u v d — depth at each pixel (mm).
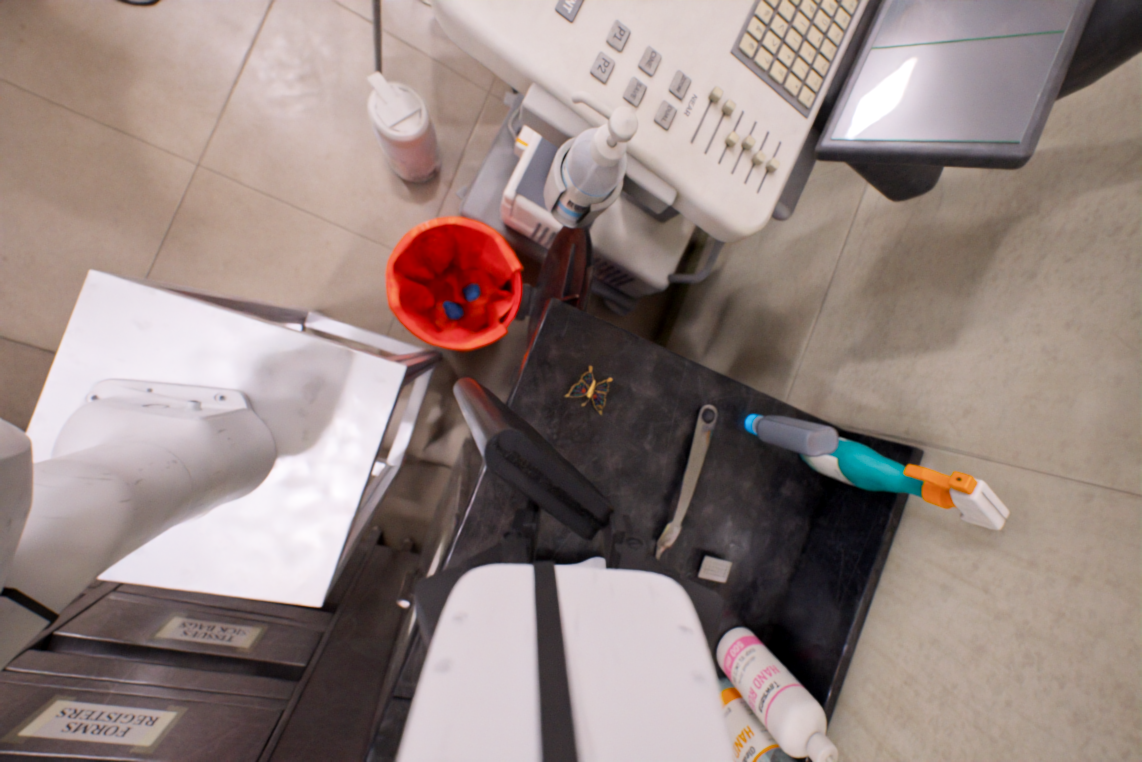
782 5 438
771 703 479
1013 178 558
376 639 817
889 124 412
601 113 295
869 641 509
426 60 1184
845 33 469
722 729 110
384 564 1062
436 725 104
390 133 934
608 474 514
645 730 105
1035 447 436
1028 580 404
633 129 299
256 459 516
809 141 524
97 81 979
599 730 103
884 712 469
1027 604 399
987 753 387
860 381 656
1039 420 441
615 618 140
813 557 595
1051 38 366
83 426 428
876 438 576
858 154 426
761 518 589
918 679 453
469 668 119
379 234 1179
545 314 477
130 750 505
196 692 598
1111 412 396
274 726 593
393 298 858
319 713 636
